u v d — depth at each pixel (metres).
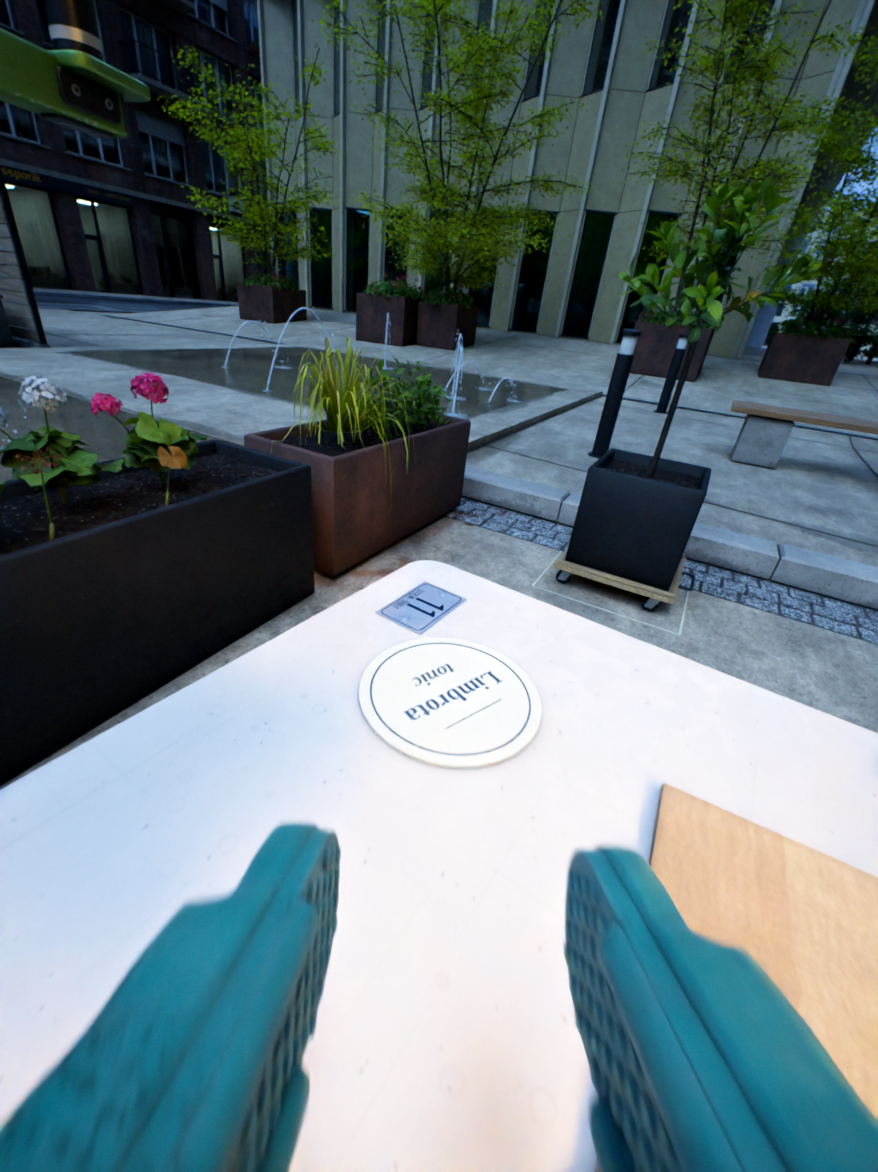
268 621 1.552
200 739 0.214
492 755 0.218
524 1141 0.118
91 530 0.987
